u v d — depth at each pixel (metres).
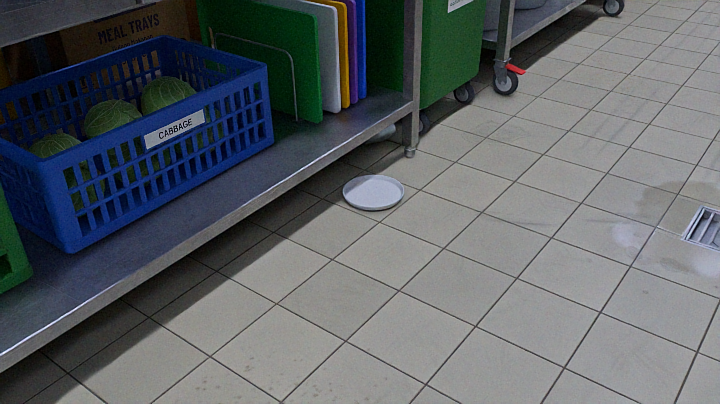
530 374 1.301
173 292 1.530
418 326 1.420
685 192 1.852
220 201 1.487
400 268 1.589
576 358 1.334
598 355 1.340
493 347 1.364
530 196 1.849
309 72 1.729
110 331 1.425
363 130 1.774
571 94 2.433
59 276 1.271
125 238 1.373
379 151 2.090
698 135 2.140
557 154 2.051
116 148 1.323
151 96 1.685
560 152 2.062
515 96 2.428
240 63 1.641
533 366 1.318
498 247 1.652
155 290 1.538
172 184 1.530
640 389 1.265
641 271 1.563
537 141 2.126
